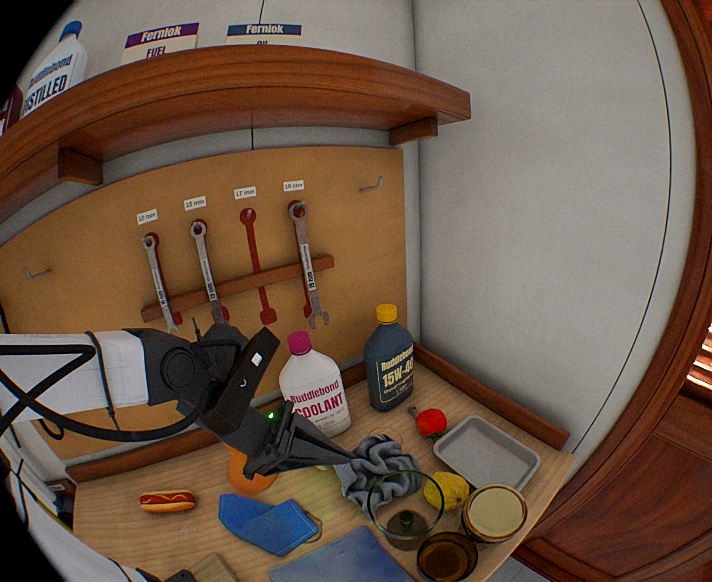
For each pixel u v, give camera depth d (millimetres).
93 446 185
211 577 134
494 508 231
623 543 315
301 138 380
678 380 263
